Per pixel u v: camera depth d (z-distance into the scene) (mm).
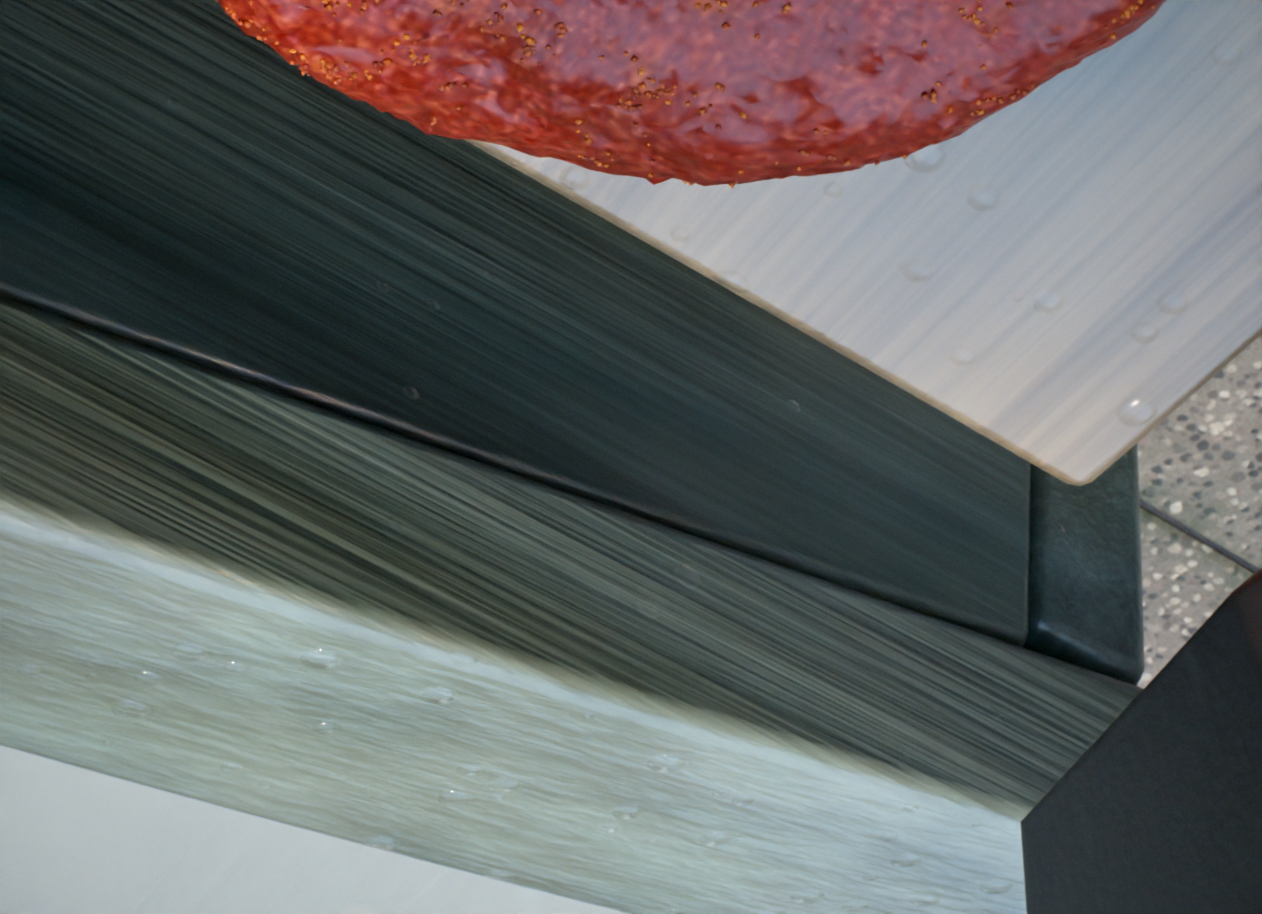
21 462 242
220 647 257
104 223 276
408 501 269
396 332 292
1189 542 1423
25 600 249
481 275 307
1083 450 263
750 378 324
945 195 241
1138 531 354
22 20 288
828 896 306
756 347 329
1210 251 241
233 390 264
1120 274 245
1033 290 248
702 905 306
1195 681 91
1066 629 330
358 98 172
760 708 280
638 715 271
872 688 292
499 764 277
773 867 299
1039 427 261
